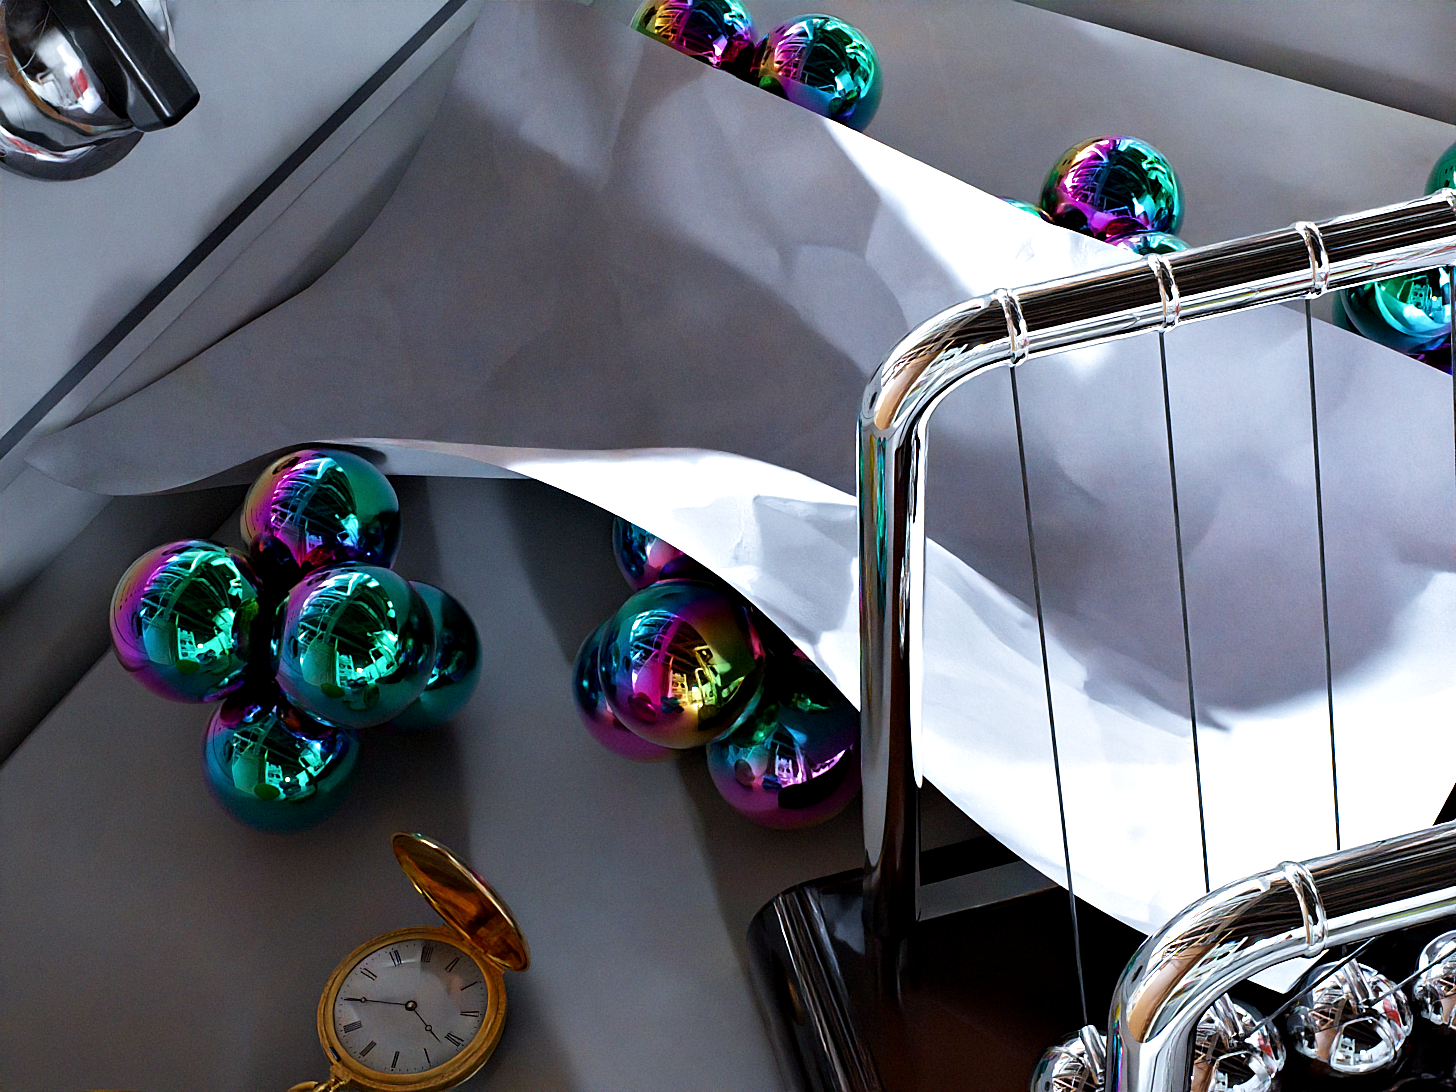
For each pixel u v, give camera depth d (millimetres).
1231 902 290
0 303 571
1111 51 687
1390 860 291
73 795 536
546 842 521
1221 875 451
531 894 512
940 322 357
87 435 577
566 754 536
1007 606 510
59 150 575
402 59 658
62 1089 488
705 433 595
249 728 504
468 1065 477
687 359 604
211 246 612
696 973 498
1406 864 291
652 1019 491
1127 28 706
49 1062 492
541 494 586
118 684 556
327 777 507
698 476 500
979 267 548
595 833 521
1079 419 553
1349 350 543
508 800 528
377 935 508
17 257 574
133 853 524
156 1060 491
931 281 556
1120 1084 305
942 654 480
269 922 511
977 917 474
